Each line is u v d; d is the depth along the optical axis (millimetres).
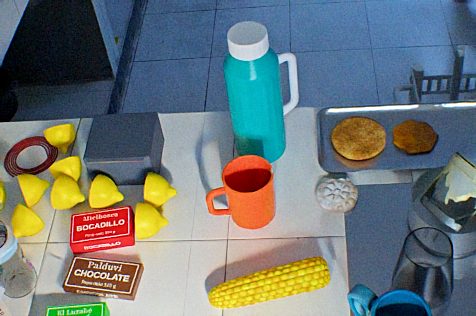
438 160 1197
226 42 2968
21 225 1158
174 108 2728
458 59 1550
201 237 1152
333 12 3024
